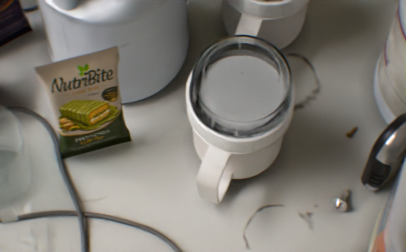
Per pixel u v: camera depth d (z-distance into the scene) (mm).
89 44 925
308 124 1031
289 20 1000
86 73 865
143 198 993
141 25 906
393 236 786
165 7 910
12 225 979
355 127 1026
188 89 911
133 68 970
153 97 1045
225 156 912
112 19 880
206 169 909
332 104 1042
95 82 876
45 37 1078
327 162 1011
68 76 862
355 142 1022
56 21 915
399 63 927
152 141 1021
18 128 948
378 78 1012
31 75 1056
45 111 1037
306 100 1044
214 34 1080
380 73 1000
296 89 1050
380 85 1005
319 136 1025
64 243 970
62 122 926
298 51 1071
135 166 1008
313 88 1050
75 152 1006
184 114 1036
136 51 943
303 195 995
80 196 993
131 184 999
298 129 1028
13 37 1071
